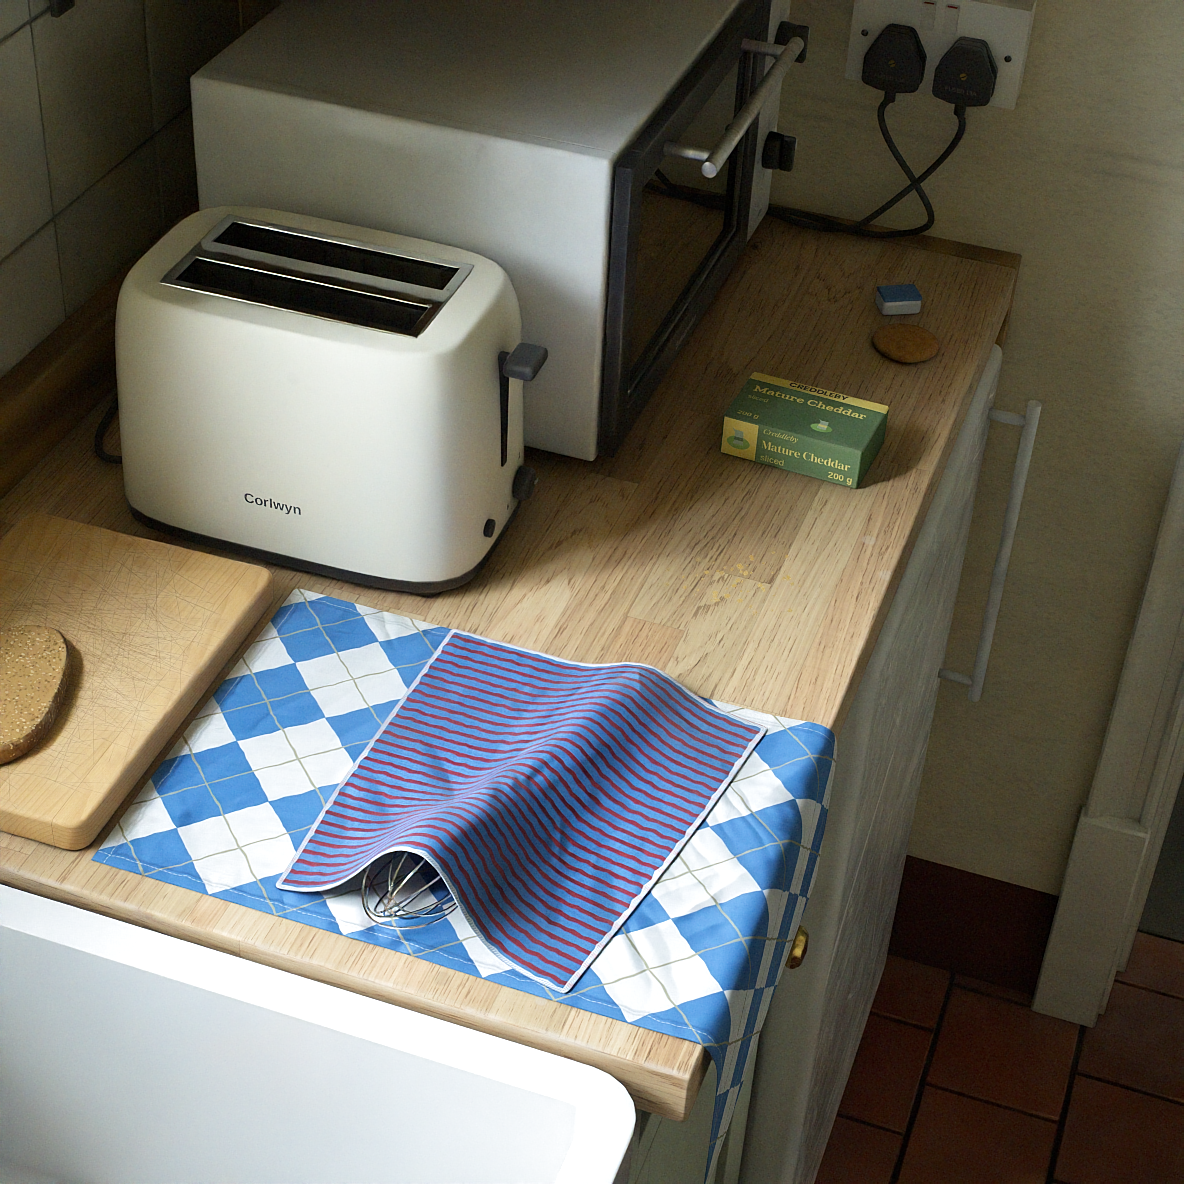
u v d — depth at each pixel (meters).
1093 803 2.200
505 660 1.408
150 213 1.704
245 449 1.420
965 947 2.406
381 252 1.451
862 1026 2.258
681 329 1.676
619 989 1.188
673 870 1.264
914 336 1.753
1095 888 2.257
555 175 1.441
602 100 1.496
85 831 1.247
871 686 1.524
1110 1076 2.326
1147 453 1.969
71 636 1.375
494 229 1.482
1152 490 1.990
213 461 1.435
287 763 1.321
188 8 1.681
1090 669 2.130
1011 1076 2.319
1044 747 2.205
